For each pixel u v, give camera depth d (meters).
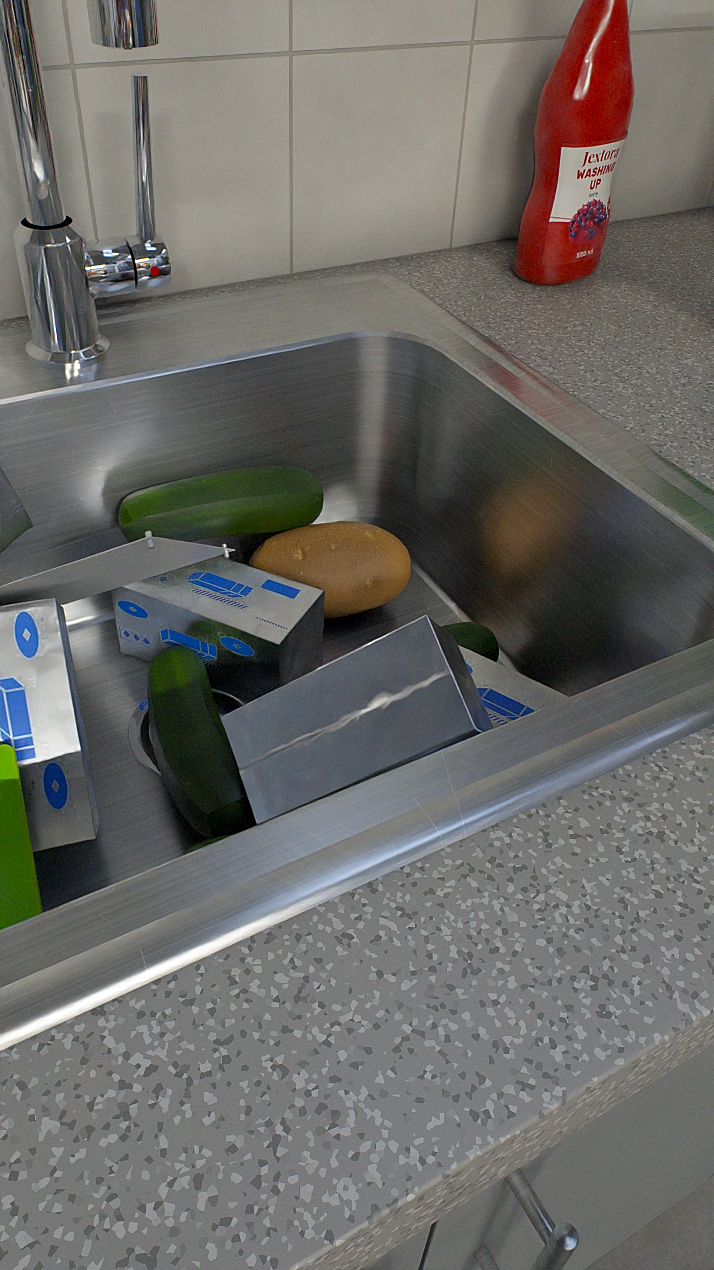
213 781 0.503
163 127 0.622
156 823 0.541
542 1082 0.271
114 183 0.628
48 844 0.477
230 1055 0.273
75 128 0.596
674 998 0.292
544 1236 0.453
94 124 0.600
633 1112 0.537
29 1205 0.242
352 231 0.735
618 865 0.329
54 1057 0.271
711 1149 0.813
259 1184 0.248
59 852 0.523
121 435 0.606
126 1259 0.234
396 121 0.699
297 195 0.696
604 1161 0.588
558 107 0.653
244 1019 0.282
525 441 0.584
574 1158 0.534
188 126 0.629
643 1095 0.522
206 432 0.636
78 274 0.565
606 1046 0.280
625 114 0.674
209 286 0.705
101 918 0.303
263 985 0.290
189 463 0.643
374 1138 0.258
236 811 0.499
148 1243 0.237
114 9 0.335
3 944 0.294
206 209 0.669
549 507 0.579
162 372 0.598
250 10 0.605
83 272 0.568
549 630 0.610
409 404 0.678
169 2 0.580
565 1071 0.274
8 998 0.280
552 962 0.300
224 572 0.616
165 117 0.618
